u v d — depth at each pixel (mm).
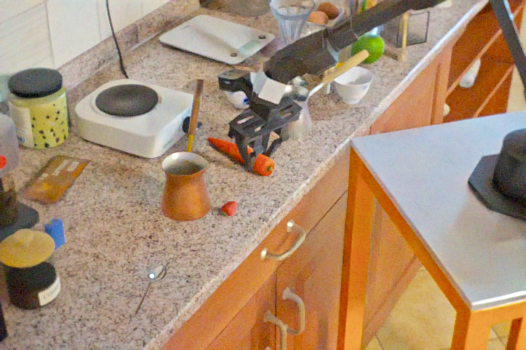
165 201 1488
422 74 2108
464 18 2179
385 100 1837
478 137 1684
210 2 2246
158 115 1664
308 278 1828
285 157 1654
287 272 1714
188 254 1419
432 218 1473
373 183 1612
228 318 1535
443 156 1629
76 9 1840
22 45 1730
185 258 1411
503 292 1322
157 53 2008
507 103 3154
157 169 1620
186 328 1405
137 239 1451
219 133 1724
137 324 1287
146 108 1668
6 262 1259
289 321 1800
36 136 1651
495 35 2731
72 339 1261
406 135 1689
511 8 2895
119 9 1967
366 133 1881
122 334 1270
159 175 1604
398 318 2607
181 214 1480
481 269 1366
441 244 1416
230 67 1952
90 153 1664
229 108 1803
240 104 1785
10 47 1703
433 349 2503
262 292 1634
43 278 1304
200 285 1358
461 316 1343
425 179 1567
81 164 1614
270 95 1483
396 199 1518
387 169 1593
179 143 1693
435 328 2573
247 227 1478
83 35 1884
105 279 1368
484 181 1547
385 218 2182
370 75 1815
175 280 1367
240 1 2109
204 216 1503
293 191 1564
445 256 1391
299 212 1680
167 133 1640
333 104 1818
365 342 2342
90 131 1668
